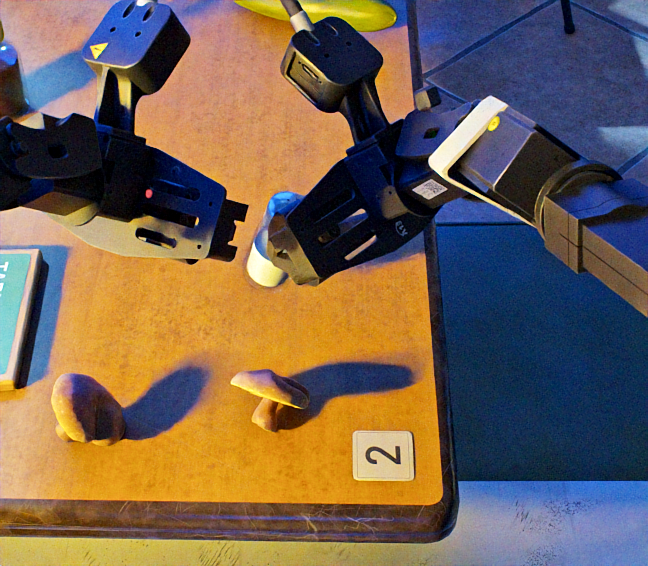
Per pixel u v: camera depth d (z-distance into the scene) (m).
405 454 0.751
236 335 0.826
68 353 0.814
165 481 0.737
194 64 1.066
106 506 0.724
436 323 0.835
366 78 0.668
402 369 0.803
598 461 1.051
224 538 0.735
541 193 0.527
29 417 0.774
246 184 0.944
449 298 1.191
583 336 1.165
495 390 1.116
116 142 0.633
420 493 0.730
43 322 0.835
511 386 1.121
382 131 0.669
